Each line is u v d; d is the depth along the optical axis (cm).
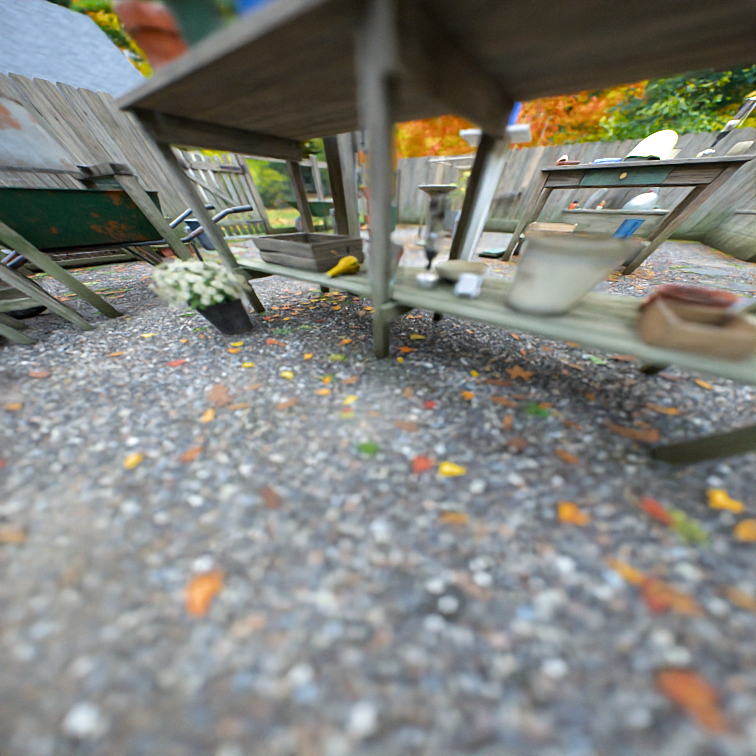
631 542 39.3
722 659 29.2
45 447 53.5
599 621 31.7
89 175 104.4
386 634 30.7
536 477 48.2
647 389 71.8
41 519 41.5
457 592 34.1
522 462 51.3
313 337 98.0
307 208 106.5
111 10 1373.0
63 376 74.9
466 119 44.5
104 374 76.0
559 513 42.8
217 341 94.9
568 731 24.9
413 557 37.1
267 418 60.6
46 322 107.7
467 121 45.6
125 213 103.9
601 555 37.4
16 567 36.0
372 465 50.5
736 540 39.6
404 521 41.6
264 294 141.7
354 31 31.6
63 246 99.0
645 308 55.2
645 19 29.3
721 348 37.3
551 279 45.4
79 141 212.7
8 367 78.5
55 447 53.8
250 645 29.9
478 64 38.8
